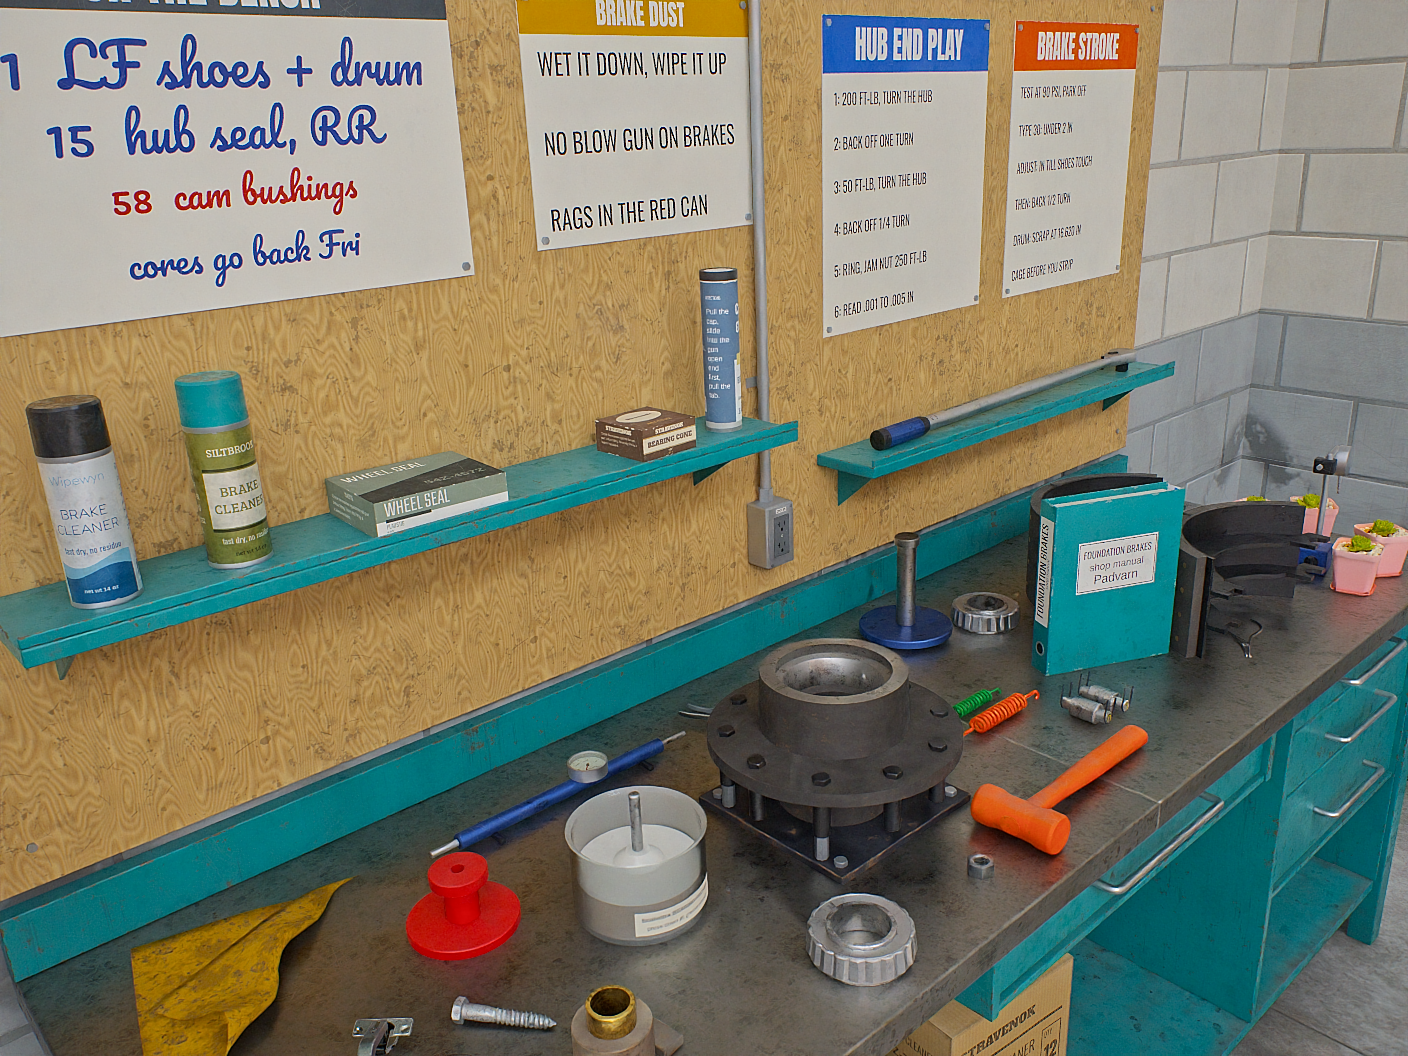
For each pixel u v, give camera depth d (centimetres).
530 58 148.7
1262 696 181.9
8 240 114.9
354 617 149.9
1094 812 154.0
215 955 133.7
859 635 208.3
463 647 162.4
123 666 131.7
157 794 137.7
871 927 133.2
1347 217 294.9
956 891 139.7
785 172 183.4
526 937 134.7
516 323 156.4
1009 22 212.7
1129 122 246.9
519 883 144.3
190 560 129.5
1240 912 212.0
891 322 208.9
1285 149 301.7
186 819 140.8
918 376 218.1
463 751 165.5
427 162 142.4
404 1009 124.6
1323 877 256.0
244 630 140.4
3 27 110.8
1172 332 286.1
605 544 175.6
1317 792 215.8
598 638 178.9
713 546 191.4
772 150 180.5
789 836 149.4
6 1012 134.0
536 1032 120.7
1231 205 291.8
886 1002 122.8
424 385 149.2
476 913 136.1
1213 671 190.3
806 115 183.7
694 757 171.0
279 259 133.0
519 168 151.4
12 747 125.8
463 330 151.2
